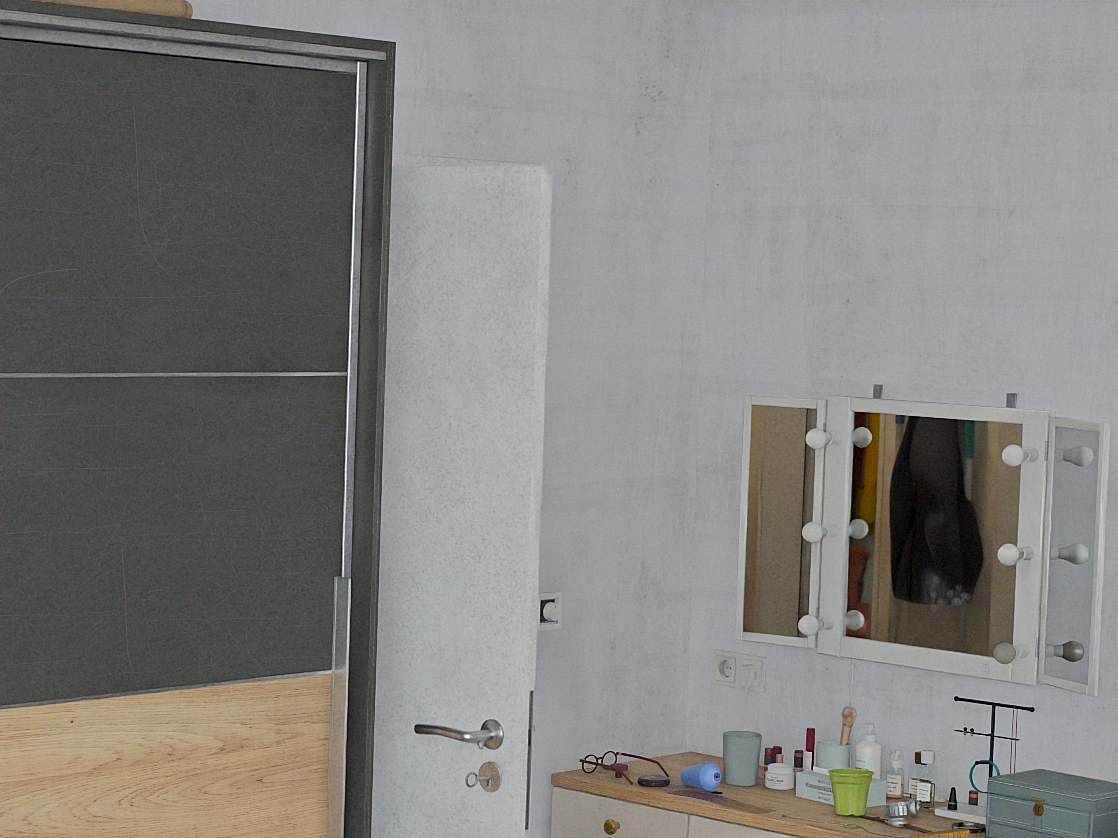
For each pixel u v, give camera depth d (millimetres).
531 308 4529
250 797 4535
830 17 5949
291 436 4549
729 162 6150
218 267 4412
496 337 4586
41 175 4148
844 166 5931
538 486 4570
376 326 4613
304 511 4581
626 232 6008
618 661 6081
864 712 5922
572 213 5878
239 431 4466
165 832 4408
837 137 5943
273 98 4473
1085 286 5524
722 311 6172
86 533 4254
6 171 4101
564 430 5904
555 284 5854
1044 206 5586
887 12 5845
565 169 5853
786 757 6071
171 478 4370
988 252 5682
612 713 6078
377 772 4804
